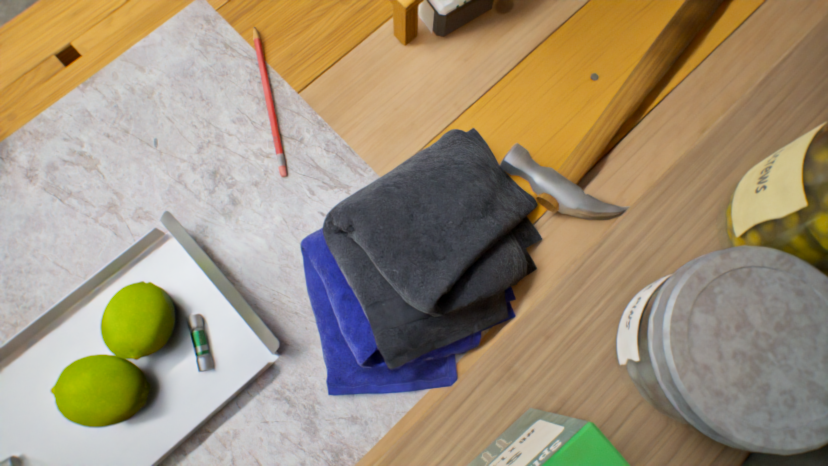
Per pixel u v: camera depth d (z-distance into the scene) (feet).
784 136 1.144
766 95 1.165
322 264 1.685
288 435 1.689
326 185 1.884
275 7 2.048
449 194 1.689
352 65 1.998
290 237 1.838
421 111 1.961
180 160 1.894
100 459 1.658
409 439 0.986
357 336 1.618
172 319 1.658
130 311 1.577
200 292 1.783
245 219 1.849
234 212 1.854
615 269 1.069
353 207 1.606
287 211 1.859
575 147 1.883
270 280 1.802
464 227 1.655
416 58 2.011
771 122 1.151
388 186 1.659
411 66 2.003
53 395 1.569
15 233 1.821
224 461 1.668
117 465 1.655
